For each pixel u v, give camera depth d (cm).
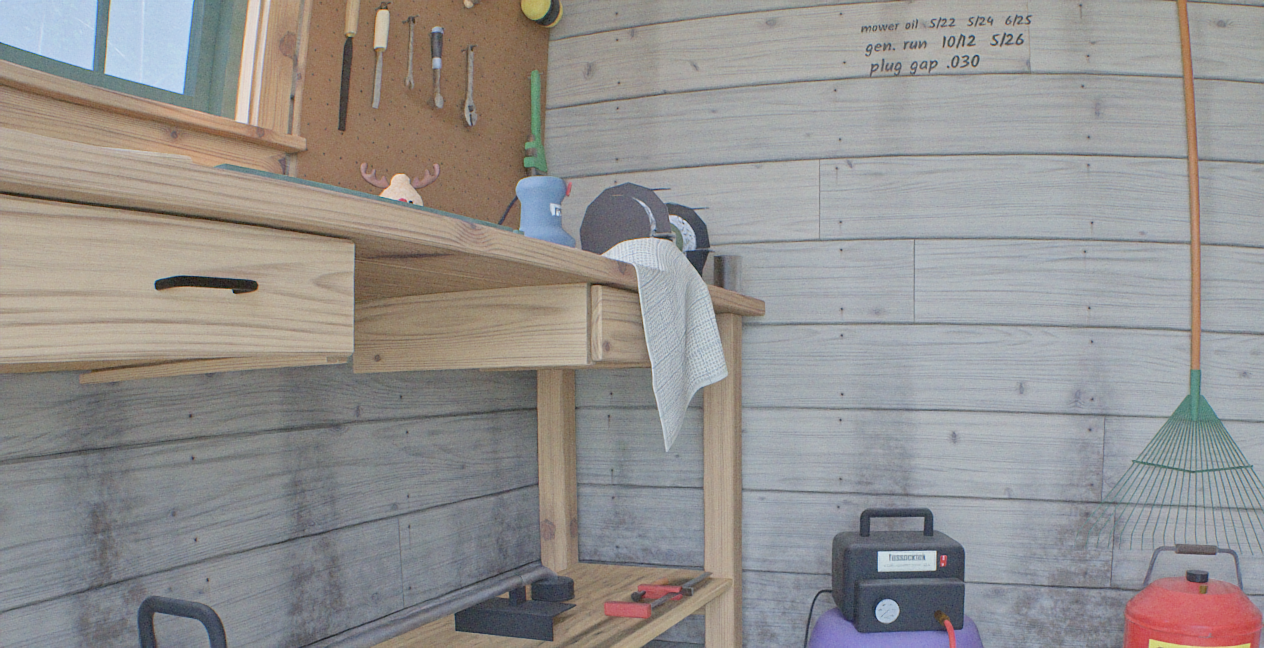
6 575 103.0
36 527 108.0
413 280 136.6
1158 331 212.1
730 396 226.7
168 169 63.7
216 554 145.2
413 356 160.7
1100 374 217.1
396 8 173.0
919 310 226.3
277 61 143.4
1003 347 222.3
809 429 237.7
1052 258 216.1
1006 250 218.7
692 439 246.2
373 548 188.6
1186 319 209.7
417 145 188.2
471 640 174.2
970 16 211.8
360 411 182.2
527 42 226.5
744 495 244.5
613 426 251.5
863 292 229.2
